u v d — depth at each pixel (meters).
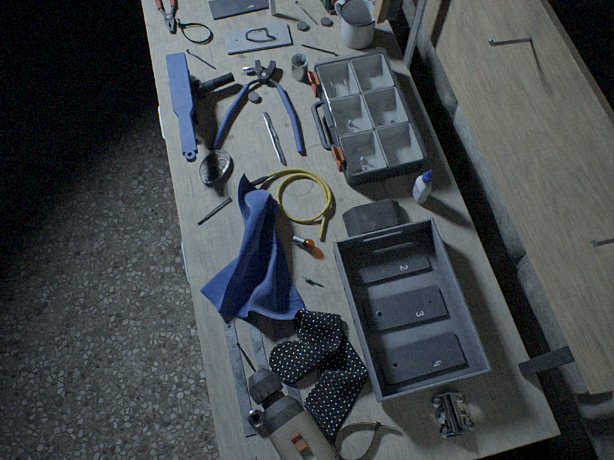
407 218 1.050
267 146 1.118
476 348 0.904
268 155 1.109
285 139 1.125
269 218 1.022
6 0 2.444
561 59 0.600
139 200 2.023
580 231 0.640
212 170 1.083
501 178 0.807
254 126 1.139
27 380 1.752
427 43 1.251
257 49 1.223
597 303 0.640
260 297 0.951
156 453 1.662
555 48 0.606
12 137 2.139
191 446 1.670
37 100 2.214
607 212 0.584
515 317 1.137
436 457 0.873
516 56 0.689
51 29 2.372
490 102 0.786
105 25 2.381
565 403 1.033
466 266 1.009
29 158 2.099
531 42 0.650
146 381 1.751
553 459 1.139
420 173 1.091
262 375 0.697
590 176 0.598
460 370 0.919
